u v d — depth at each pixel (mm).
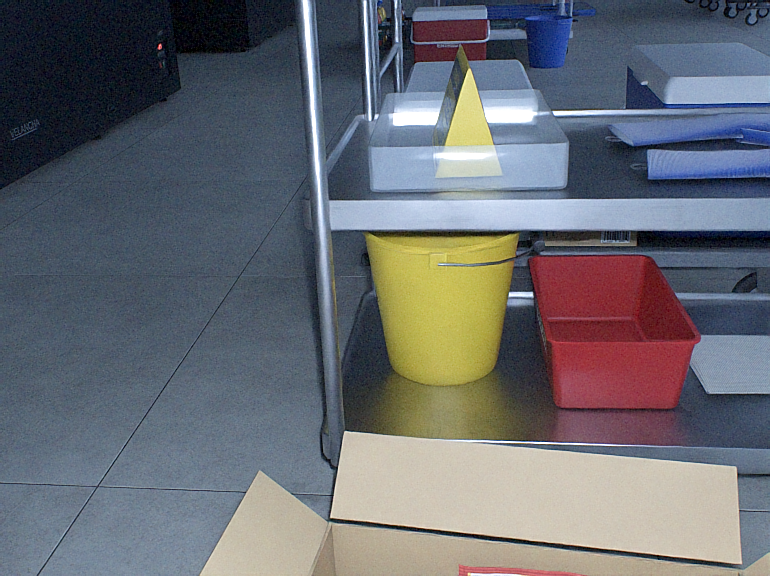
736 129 1181
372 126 1381
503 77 1809
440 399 1210
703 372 1235
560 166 1109
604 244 1659
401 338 1228
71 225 2521
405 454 914
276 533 836
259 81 4831
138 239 2378
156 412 1507
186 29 5975
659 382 1135
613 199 935
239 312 1891
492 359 1263
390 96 4235
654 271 1326
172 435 1435
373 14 1529
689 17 6931
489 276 1163
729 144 1179
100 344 1770
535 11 5615
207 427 1454
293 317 1854
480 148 1051
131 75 3794
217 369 1647
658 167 1038
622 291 1400
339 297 1945
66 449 1409
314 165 944
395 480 902
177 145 3432
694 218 933
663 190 994
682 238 1681
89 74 3382
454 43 4686
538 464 884
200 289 2023
